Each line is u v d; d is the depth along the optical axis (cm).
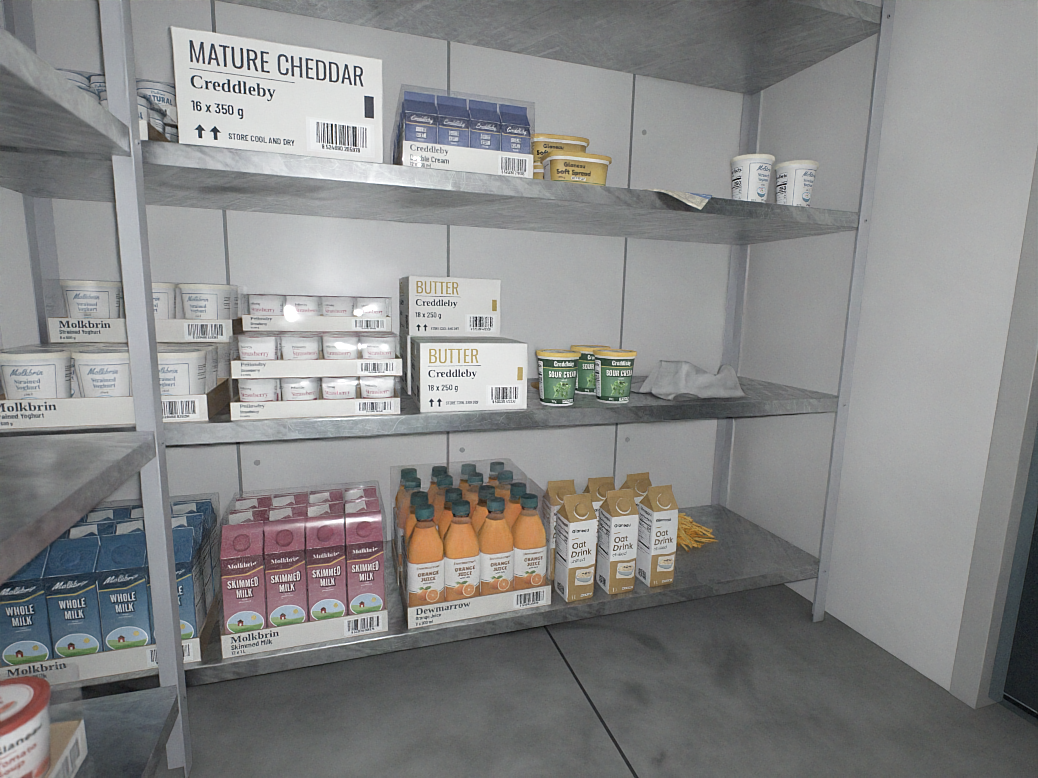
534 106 142.9
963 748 101.3
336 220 132.1
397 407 100.5
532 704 110.2
